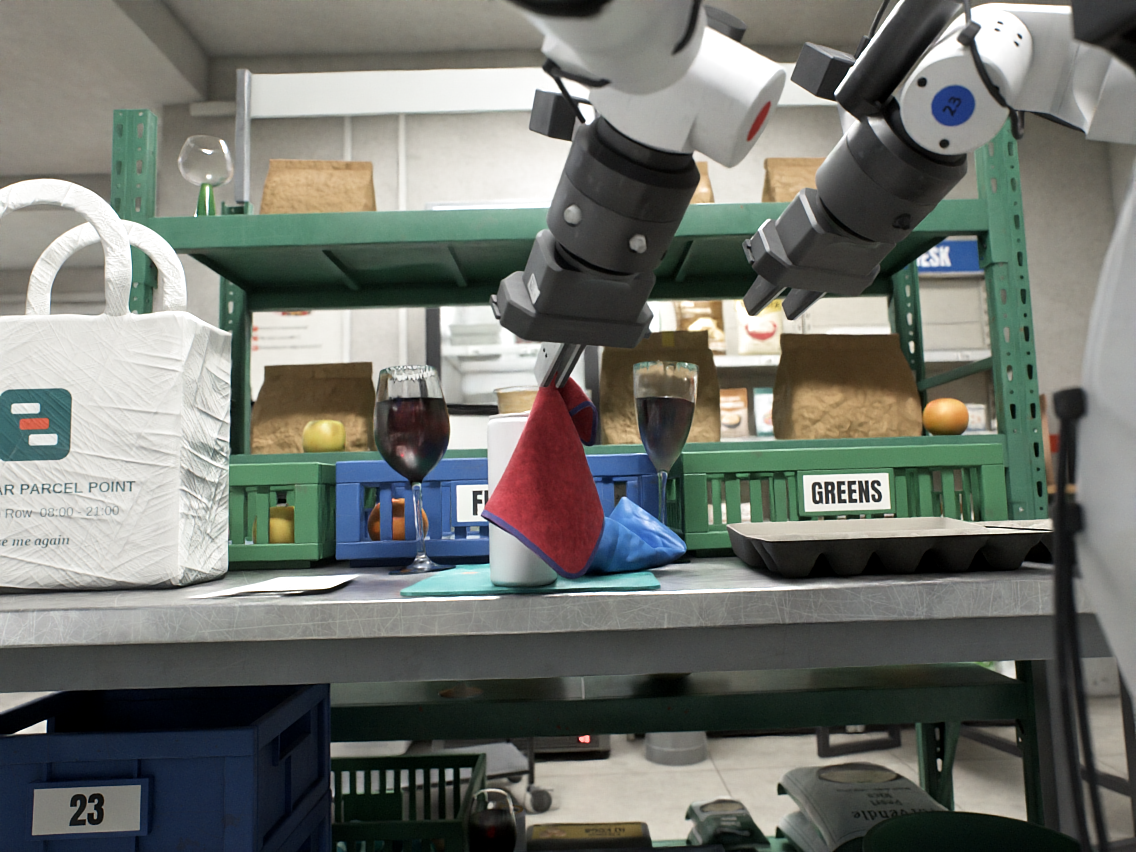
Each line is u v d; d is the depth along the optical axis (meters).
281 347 3.443
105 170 4.714
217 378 0.859
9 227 5.600
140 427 0.774
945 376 1.603
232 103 3.507
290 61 3.572
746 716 1.258
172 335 0.781
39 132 4.225
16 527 0.763
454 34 3.456
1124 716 1.936
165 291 0.902
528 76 1.820
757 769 2.554
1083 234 3.545
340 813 1.620
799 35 3.535
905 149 0.560
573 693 1.299
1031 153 3.579
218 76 3.560
